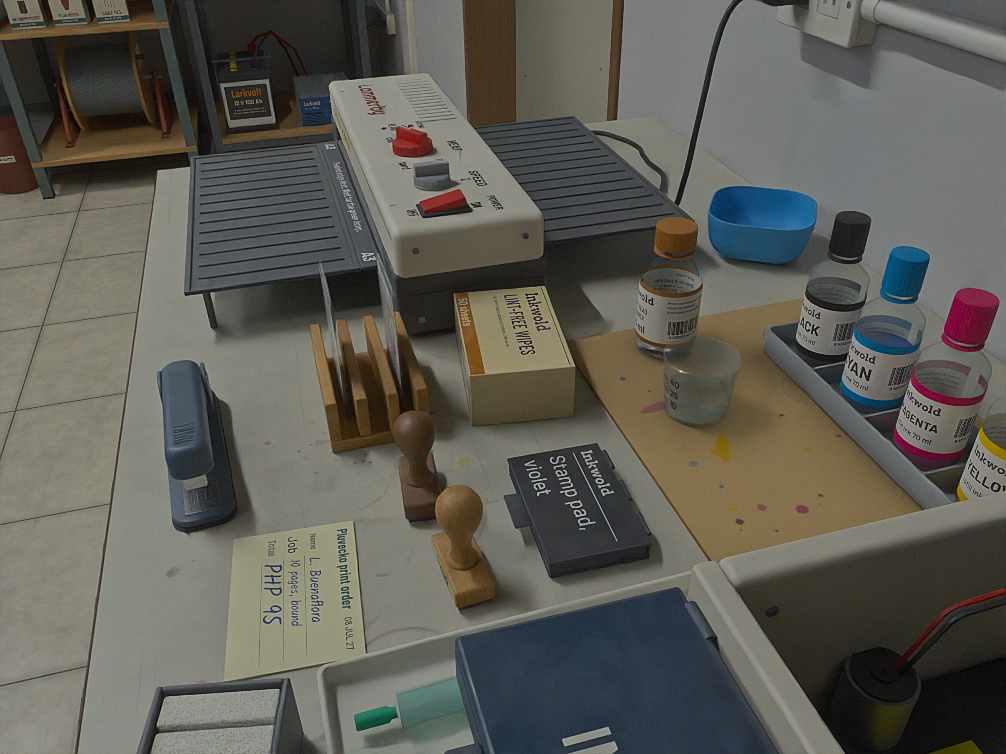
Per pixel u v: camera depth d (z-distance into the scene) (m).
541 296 0.673
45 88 3.384
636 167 1.026
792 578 0.297
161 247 0.861
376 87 0.971
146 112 3.076
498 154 0.943
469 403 0.606
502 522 0.528
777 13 0.833
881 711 0.323
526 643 0.284
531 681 0.271
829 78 0.817
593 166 0.908
